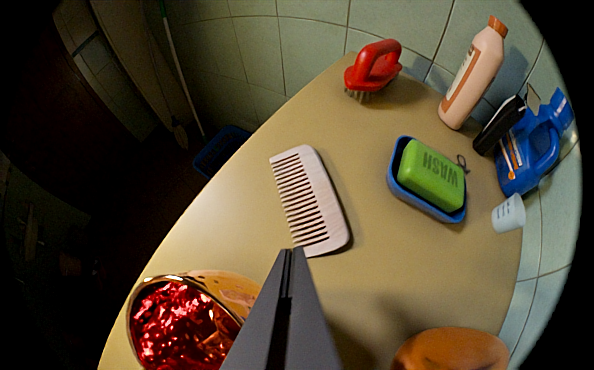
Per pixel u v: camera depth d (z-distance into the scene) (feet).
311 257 0.521
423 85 0.884
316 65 1.431
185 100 4.198
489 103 0.603
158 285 0.267
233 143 4.314
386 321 0.405
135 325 0.185
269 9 1.106
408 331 0.372
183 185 3.904
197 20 1.549
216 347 0.359
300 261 0.224
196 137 4.535
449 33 0.507
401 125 0.724
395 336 0.374
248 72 2.042
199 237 0.565
